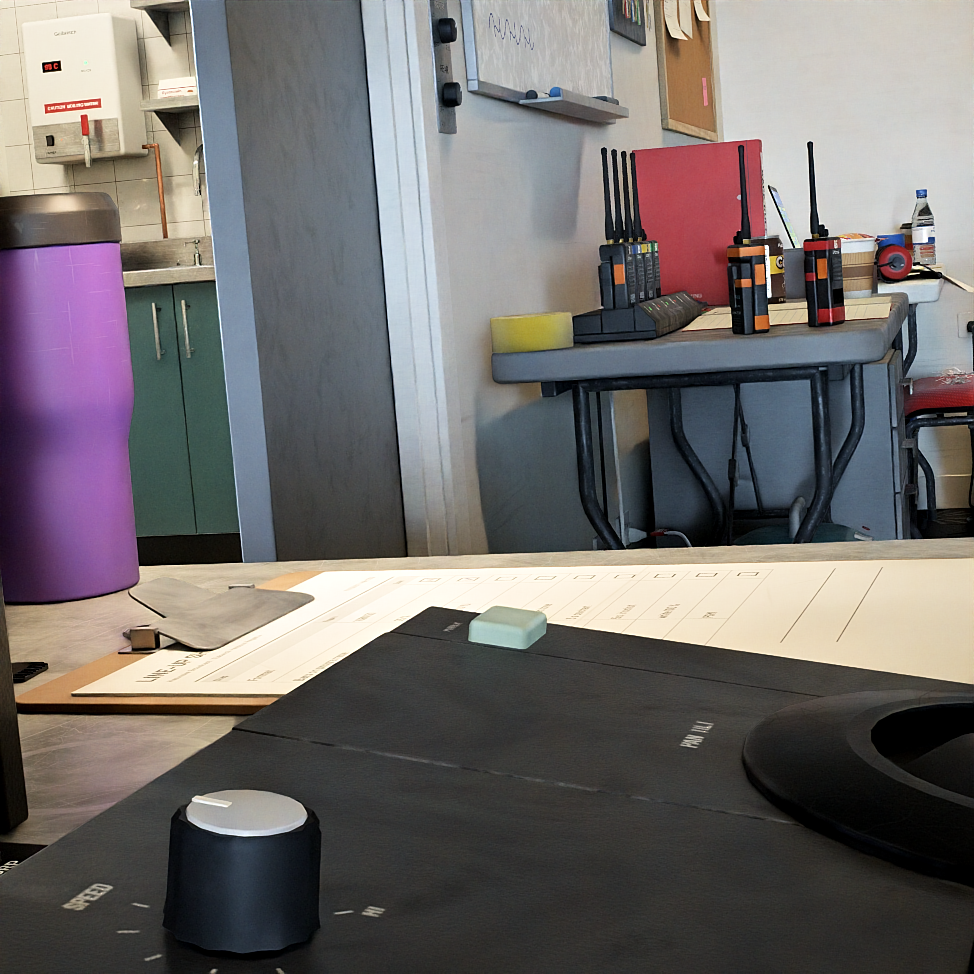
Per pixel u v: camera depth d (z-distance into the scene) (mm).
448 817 263
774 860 255
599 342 2671
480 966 215
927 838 259
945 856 254
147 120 6054
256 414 2034
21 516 798
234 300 2022
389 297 2463
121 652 667
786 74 5541
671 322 2748
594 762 292
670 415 3602
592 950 221
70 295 787
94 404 797
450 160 2613
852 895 244
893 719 312
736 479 2880
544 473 3094
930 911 241
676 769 291
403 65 2427
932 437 5589
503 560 824
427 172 2447
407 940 220
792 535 3084
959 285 4191
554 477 3166
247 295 2017
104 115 5881
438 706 315
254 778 273
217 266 2021
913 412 4406
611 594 701
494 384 2798
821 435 2658
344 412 2292
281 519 2070
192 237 6067
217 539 5636
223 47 1983
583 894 238
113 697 599
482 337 2741
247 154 2018
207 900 211
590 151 3595
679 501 3809
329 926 223
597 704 323
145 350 5531
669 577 726
